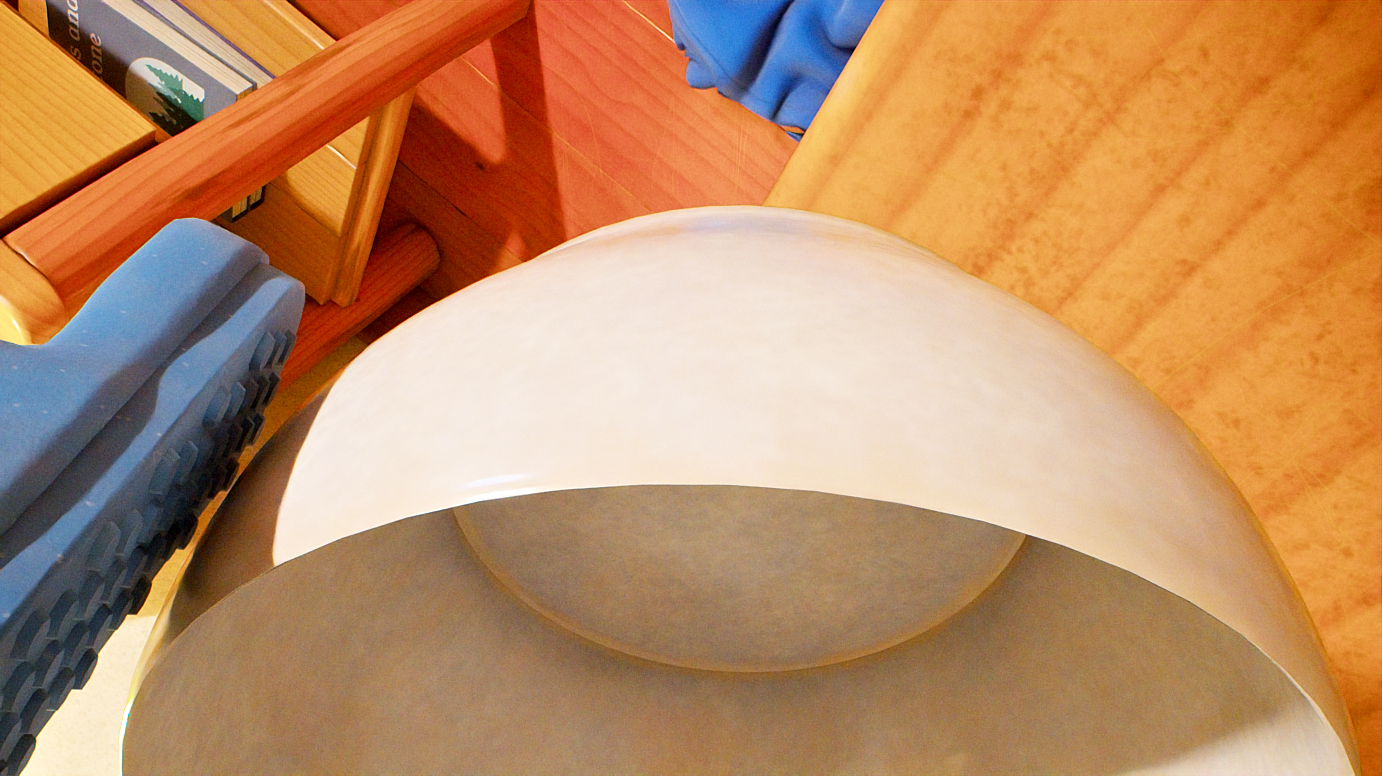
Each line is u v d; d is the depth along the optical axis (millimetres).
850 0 1028
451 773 155
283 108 1058
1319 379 196
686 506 144
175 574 1332
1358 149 175
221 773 127
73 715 1233
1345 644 222
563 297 90
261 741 133
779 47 1082
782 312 85
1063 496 78
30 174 949
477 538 151
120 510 79
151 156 988
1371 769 235
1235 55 175
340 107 1097
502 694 158
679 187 1309
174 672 107
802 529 146
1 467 73
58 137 973
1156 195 192
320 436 91
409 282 1508
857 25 1046
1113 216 197
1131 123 188
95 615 86
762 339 83
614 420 79
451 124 1411
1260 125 179
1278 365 198
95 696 1249
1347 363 193
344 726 144
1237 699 118
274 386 108
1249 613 83
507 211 1447
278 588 127
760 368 81
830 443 77
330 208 1317
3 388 77
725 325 84
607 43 1249
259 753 133
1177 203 191
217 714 123
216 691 122
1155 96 184
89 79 1007
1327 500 208
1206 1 173
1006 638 148
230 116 1034
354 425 89
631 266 92
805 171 220
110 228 950
